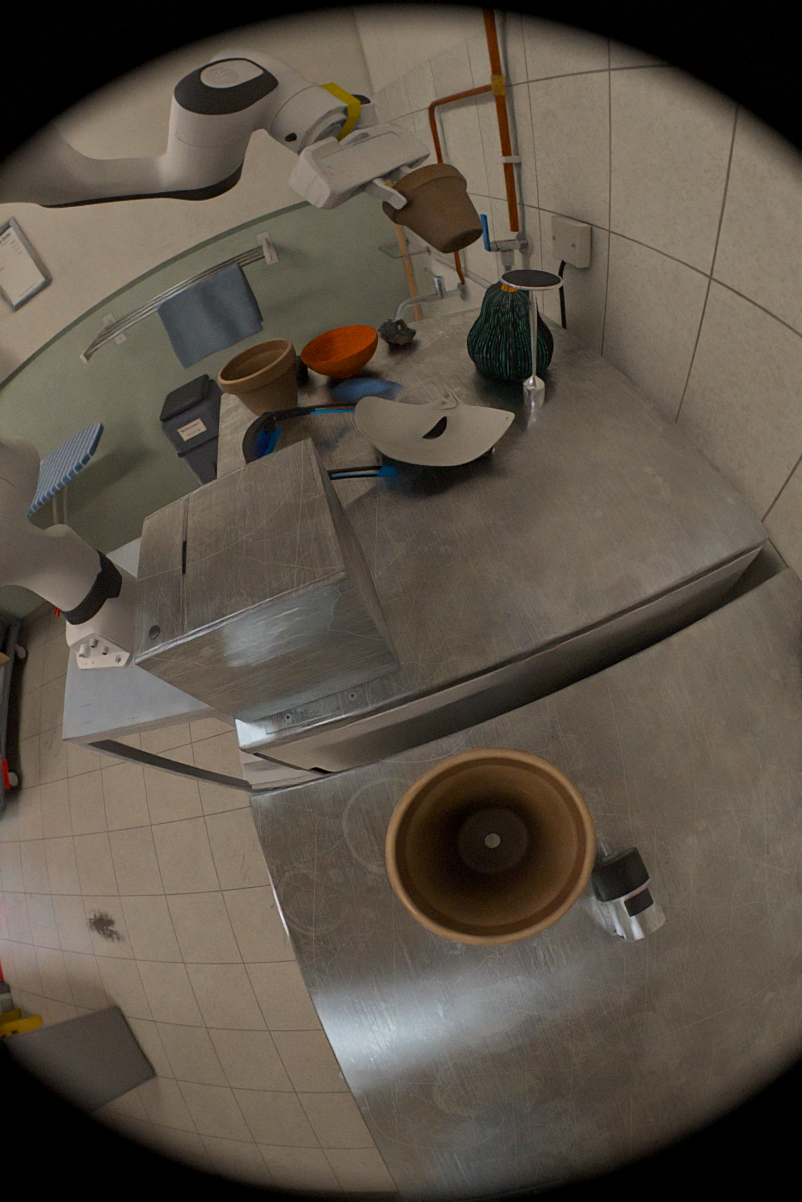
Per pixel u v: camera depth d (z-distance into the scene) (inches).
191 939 43.52
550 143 13.71
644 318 17.58
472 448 17.57
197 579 9.72
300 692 13.12
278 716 13.91
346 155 10.50
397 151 11.36
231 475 11.34
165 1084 29.23
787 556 14.70
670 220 11.29
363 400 19.14
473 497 16.83
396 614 15.04
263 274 45.16
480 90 13.10
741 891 8.11
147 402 55.03
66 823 54.78
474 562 15.43
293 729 13.74
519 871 9.84
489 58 10.19
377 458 18.91
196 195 11.29
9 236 22.20
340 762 18.77
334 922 10.45
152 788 56.17
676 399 18.76
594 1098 5.72
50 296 32.55
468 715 18.18
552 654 14.82
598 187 13.59
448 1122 6.10
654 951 8.07
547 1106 5.91
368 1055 7.86
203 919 45.11
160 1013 36.67
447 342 23.23
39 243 25.62
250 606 9.02
